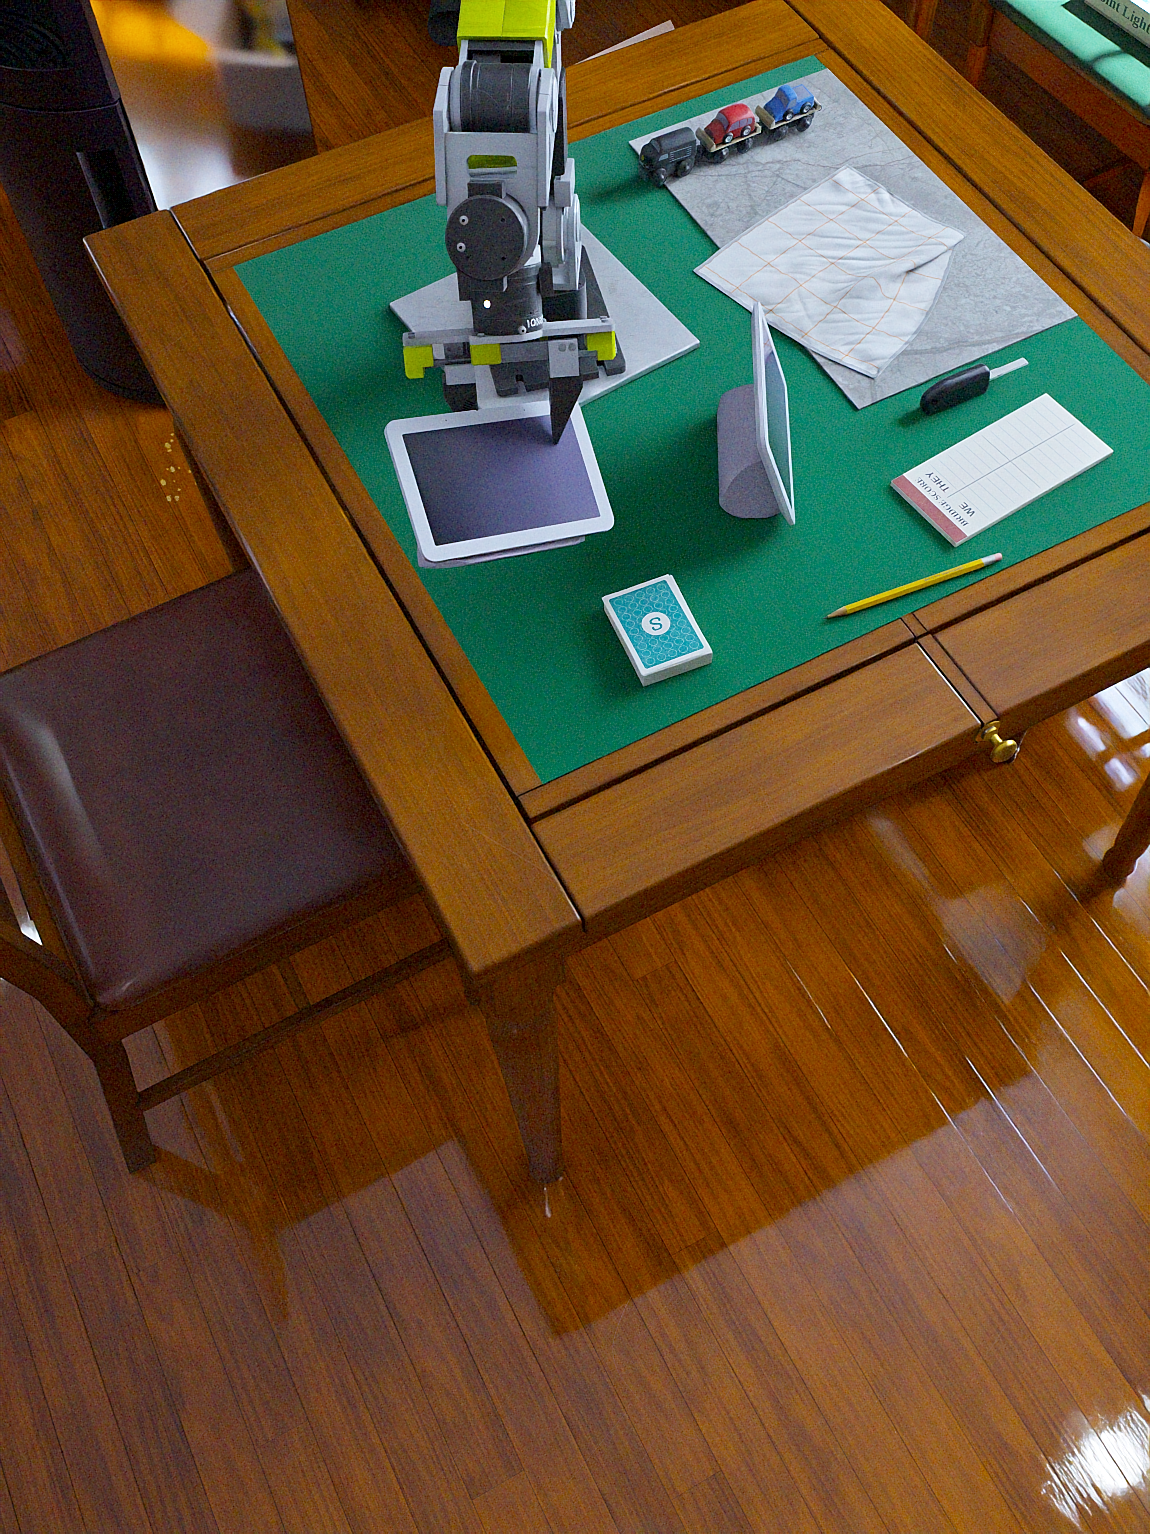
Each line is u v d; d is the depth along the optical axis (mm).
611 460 1402
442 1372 1706
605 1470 1649
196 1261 1777
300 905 1517
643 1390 1690
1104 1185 1793
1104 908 1979
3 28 2026
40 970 1384
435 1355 1715
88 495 2404
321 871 1528
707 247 1549
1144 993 1917
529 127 1072
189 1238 1792
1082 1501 1620
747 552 1341
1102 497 1361
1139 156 2191
